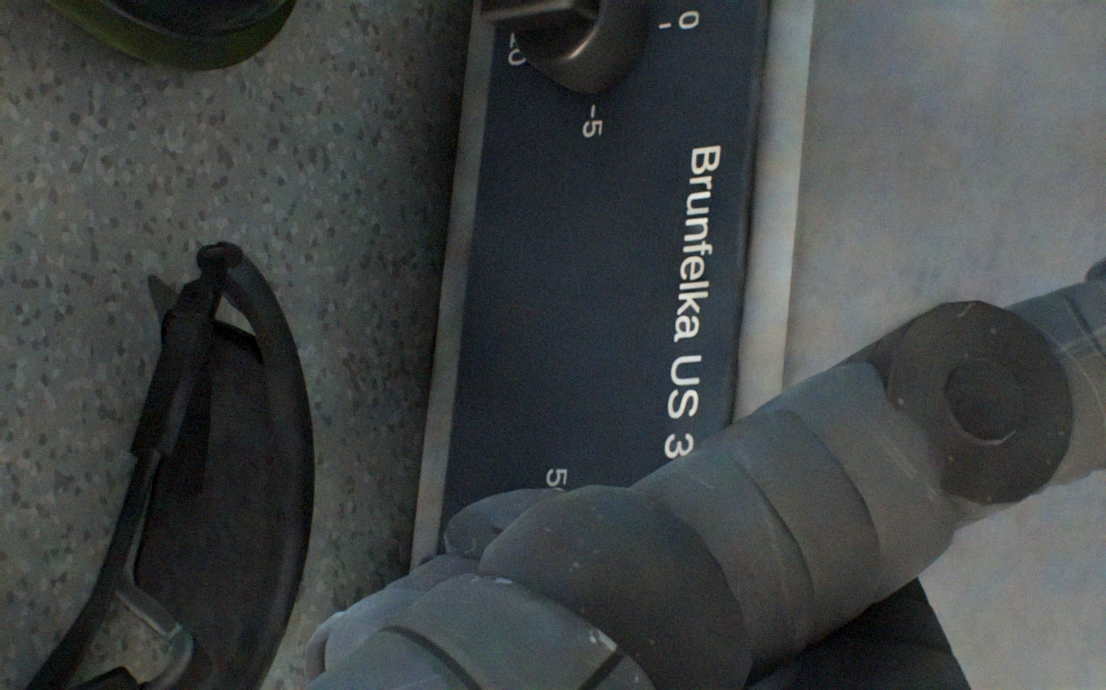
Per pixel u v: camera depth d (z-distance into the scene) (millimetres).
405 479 705
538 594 191
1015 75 614
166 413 607
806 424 203
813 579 200
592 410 654
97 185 633
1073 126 603
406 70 715
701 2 663
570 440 655
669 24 667
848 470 202
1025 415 207
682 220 652
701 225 648
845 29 642
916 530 203
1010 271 603
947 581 594
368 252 700
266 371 622
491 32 703
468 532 233
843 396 204
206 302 620
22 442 612
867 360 210
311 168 686
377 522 696
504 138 688
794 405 204
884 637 209
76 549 622
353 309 695
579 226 668
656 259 653
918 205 620
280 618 599
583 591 192
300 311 680
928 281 614
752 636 197
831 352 624
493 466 666
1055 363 209
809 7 652
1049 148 605
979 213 611
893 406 204
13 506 609
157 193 647
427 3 723
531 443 661
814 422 203
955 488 204
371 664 188
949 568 595
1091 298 214
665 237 653
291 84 683
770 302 638
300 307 680
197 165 657
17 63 618
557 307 666
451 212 699
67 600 619
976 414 205
